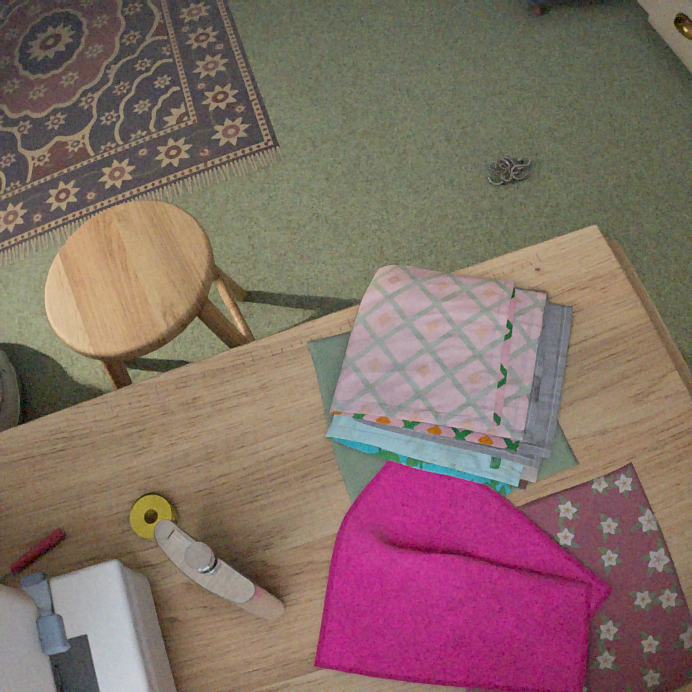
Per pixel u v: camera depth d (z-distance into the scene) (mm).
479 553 622
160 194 1806
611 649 575
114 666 539
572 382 680
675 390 663
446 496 647
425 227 1669
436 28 1950
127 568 597
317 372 715
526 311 701
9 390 1512
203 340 1616
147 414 719
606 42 1864
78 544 670
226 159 1822
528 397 665
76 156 1903
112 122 1940
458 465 654
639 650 571
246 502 670
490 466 648
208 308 1188
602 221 1622
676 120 1725
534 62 1855
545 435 657
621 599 591
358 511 650
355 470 670
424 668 587
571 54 1855
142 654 548
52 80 2064
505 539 624
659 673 560
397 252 1650
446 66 1880
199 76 1971
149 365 1606
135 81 2001
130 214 1217
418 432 668
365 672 592
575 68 1832
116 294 1154
